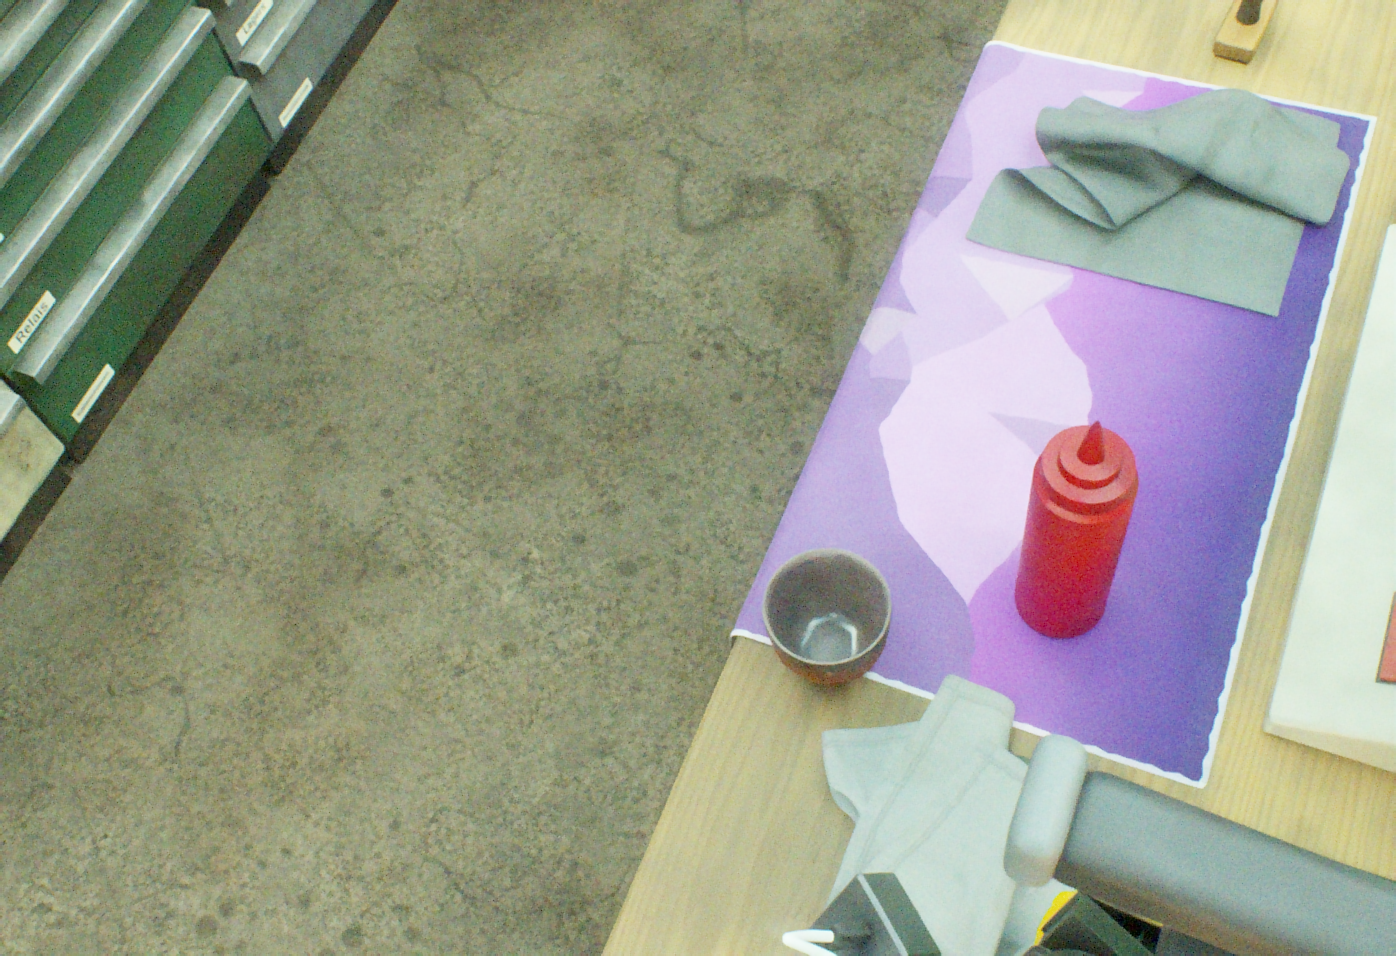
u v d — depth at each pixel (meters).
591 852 1.797
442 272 2.282
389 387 2.184
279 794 1.884
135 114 1.972
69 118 1.912
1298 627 0.872
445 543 2.039
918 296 1.050
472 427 2.131
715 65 2.433
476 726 1.898
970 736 0.875
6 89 1.804
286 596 2.028
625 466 2.067
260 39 2.204
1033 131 1.114
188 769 1.916
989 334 1.028
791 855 0.863
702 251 2.242
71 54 1.870
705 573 1.968
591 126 2.398
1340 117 1.086
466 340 2.211
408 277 2.285
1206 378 0.989
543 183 2.349
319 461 2.133
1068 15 1.171
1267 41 1.132
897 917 0.610
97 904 1.839
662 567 1.981
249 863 1.842
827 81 2.386
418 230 2.331
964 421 0.995
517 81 2.469
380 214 2.357
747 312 2.175
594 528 2.023
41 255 1.887
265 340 2.257
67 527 2.128
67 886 1.856
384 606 2.001
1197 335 1.007
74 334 1.982
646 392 2.125
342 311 2.267
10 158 1.795
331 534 2.069
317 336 2.249
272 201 2.400
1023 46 1.160
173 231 2.161
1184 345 1.004
